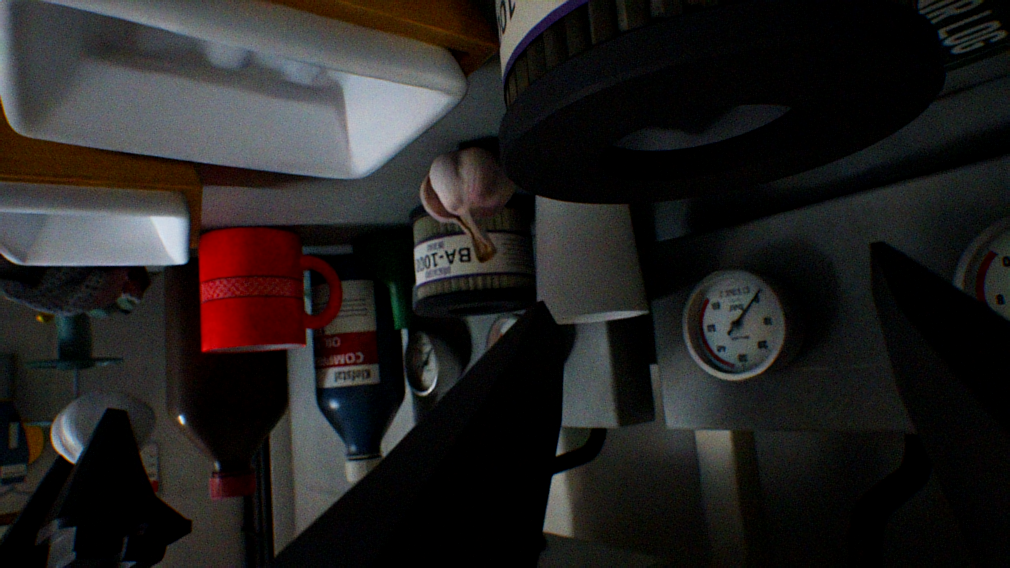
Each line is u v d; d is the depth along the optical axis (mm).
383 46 165
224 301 473
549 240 392
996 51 265
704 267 404
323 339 614
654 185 182
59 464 360
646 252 441
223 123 211
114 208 265
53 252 341
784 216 363
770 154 164
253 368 591
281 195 414
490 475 81
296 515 1489
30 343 1379
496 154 372
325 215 472
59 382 1402
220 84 207
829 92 126
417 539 68
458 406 82
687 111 129
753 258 378
